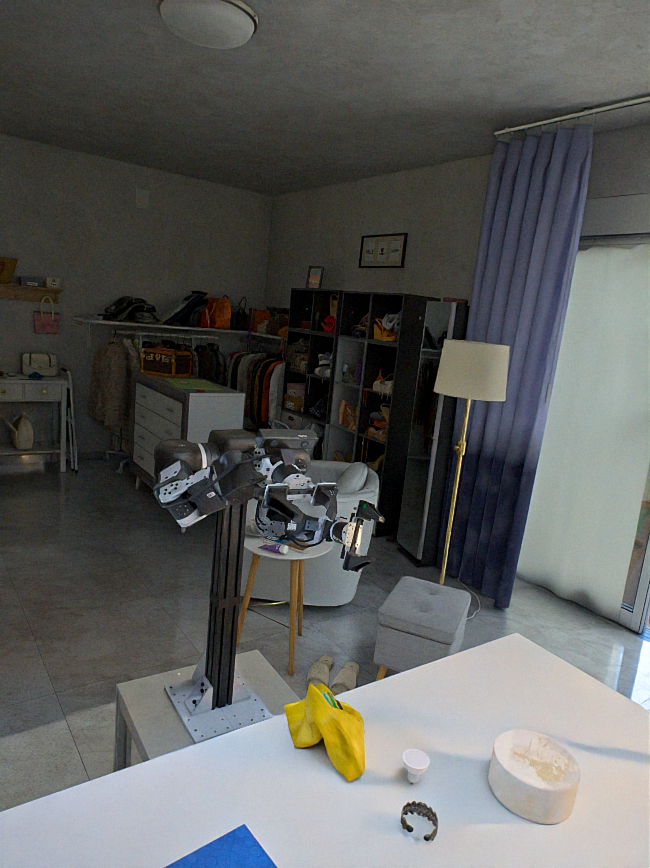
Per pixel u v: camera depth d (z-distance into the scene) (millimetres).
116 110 3802
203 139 4275
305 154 4401
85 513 4265
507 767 1045
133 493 4798
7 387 4758
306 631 2989
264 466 1167
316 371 4889
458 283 4176
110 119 4014
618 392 3325
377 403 4540
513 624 3276
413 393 4272
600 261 3383
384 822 990
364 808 1014
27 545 3647
